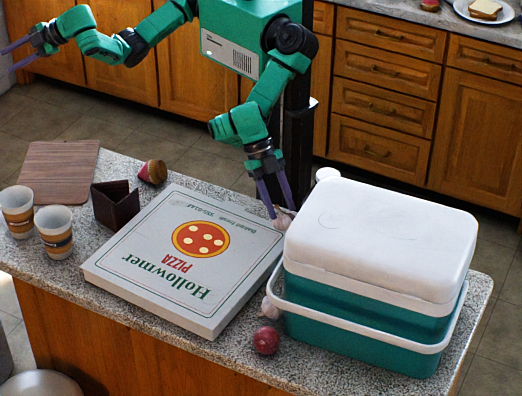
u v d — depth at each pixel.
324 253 1.597
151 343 2.081
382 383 1.698
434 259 1.568
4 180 3.690
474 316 1.839
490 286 1.912
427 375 1.697
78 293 1.900
